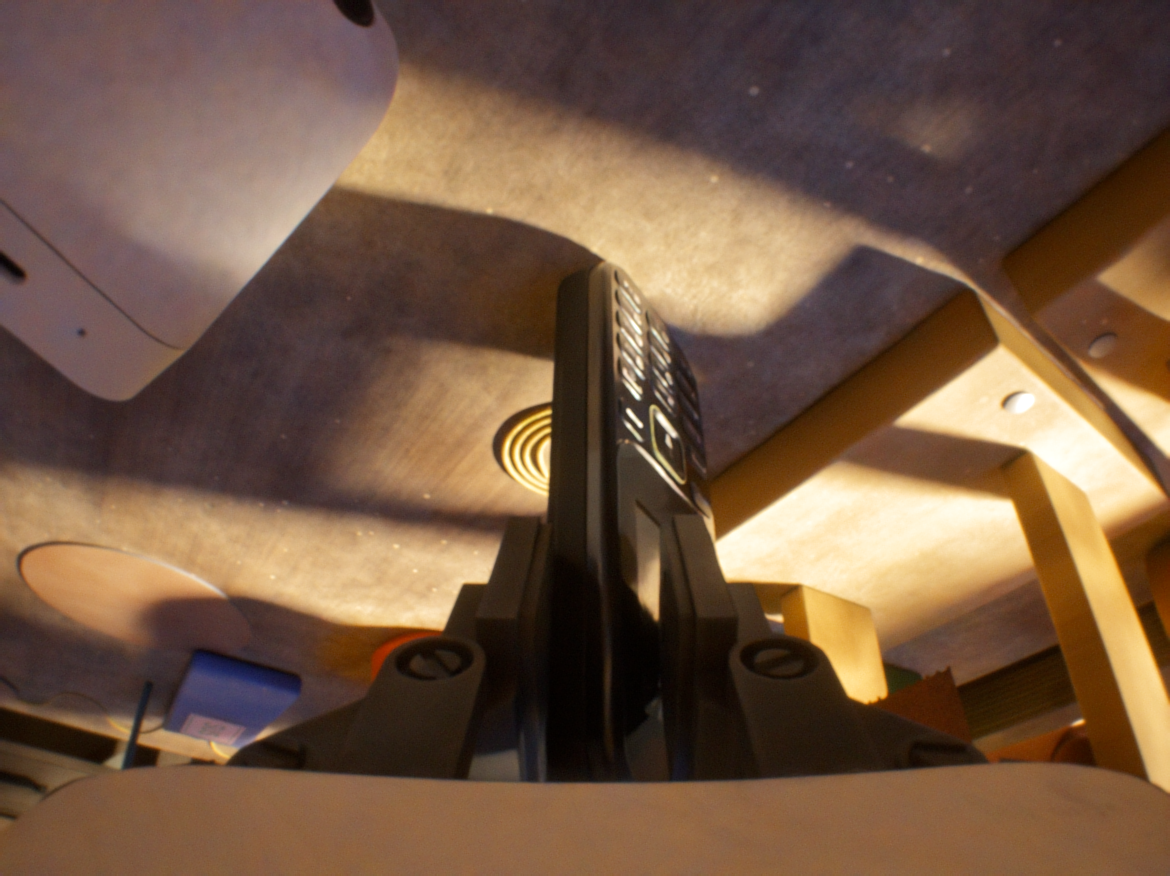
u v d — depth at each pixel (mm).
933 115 149
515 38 138
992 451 207
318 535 286
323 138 107
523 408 227
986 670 428
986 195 165
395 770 64
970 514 234
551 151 159
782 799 51
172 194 93
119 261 91
